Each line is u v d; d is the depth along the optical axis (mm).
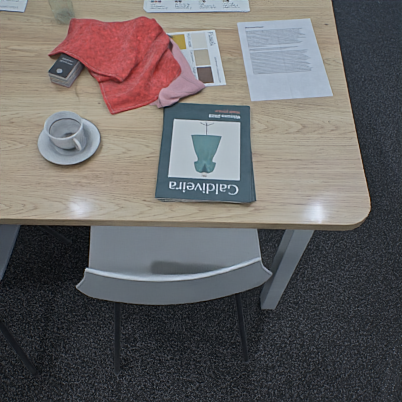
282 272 1317
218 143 1053
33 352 1535
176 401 1464
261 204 986
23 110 1110
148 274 1204
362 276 1696
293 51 1237
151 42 1196
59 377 1496
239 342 1561
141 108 1123
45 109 1114
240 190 986
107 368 1511
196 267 1219
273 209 980
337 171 1036
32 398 1465
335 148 1070
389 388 1501
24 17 1282
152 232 1270
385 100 2154
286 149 1066
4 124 1087
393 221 1819
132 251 1234
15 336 1562
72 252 1723
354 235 1783
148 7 1315
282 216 972
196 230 1276
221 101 1141
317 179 1023
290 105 1138
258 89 1164
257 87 1167
